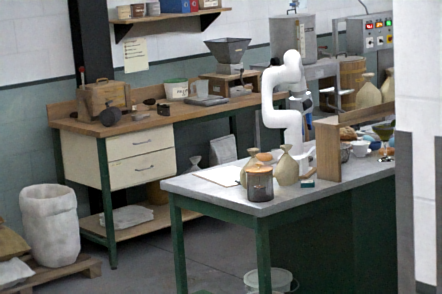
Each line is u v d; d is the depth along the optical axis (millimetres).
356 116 3750
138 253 5726
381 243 3965
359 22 7110
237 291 4967
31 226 5255
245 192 3697
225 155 6419
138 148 5453
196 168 6325
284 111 3870
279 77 3884
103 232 5610
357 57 6866
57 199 5178
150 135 5497
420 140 1873
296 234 4128
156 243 5899
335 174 3743
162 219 5794
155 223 5718
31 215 5222
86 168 5544
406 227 1949
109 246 5429
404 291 1992
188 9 6178
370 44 7167
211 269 5341
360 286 3911
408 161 1906
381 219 3942
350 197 3799
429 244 1910
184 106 5886
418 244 1935
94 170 5468
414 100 1864
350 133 4425
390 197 3962
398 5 1847
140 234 5561
